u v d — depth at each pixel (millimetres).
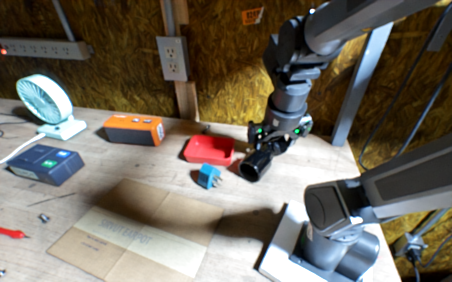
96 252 342
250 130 429
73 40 630
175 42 528
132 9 564
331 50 243
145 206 414
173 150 564
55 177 445
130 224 382
